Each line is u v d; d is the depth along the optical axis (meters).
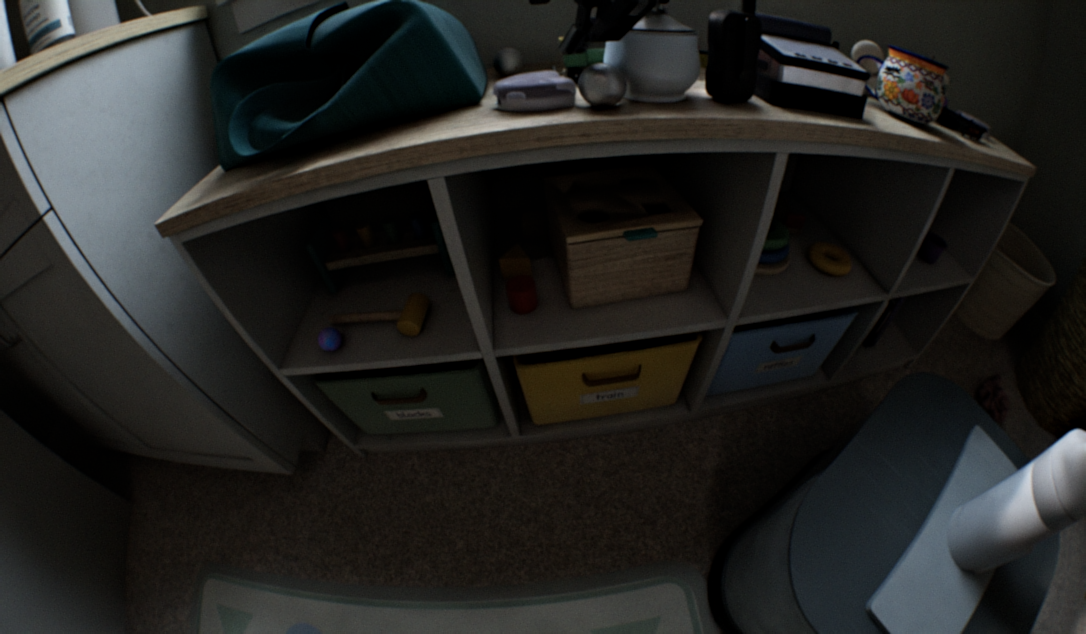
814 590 0.256
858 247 0.552
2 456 0.235
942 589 0.189
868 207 0.507
